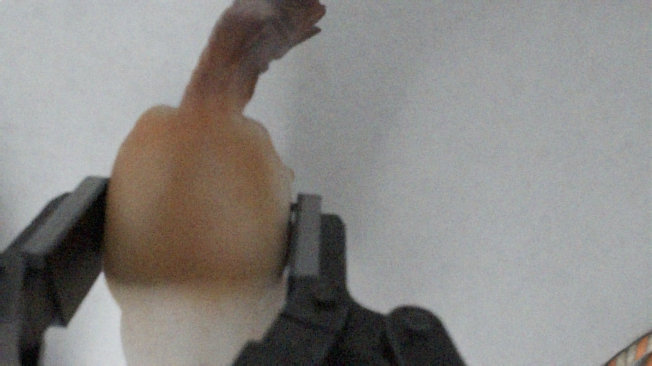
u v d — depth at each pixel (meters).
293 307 0.097
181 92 0.237
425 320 0.095
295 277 0.108
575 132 0.242
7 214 0.245
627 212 0.248
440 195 0.246
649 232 0.249
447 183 0.245
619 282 0.253
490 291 0.253
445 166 0.244
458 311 0.254
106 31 0.233
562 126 0.241
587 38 0.236
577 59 0.237
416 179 0.244
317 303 0.098
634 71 0.238
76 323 0.253
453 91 0.239
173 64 0.236
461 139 0.242
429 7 0.233
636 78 0.239
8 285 0.095
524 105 0.240
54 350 0.255
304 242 0.117
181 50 0.235
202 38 0.234
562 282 0.252
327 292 0.099
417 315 0.096
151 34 0.233
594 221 0.248
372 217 0.247
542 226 0.248
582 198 0.246
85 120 0.239
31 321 0.103
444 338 0.094
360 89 0.238
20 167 0.242
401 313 0.098
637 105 0.240
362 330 0.100
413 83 0.238
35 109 0.238
